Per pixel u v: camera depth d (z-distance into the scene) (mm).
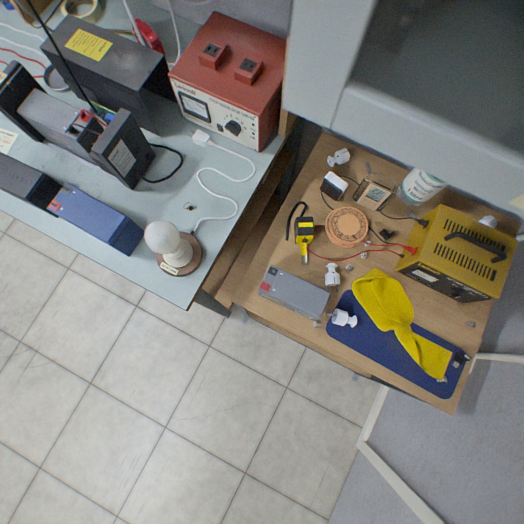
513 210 249
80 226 544
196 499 1221
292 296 639
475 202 787
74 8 766
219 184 663
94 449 1258
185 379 1319
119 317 1373
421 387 686
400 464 963
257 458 1254
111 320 1370
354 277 744
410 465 916
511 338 786
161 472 1241
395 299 729
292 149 931
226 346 1349
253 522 1205
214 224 643
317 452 1260
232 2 667
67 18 593
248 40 589
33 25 712
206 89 564
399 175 802
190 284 616
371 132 247
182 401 1300
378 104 221
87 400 1298
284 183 1152
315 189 792
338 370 1330
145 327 1364
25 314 1373
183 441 1266
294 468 1247
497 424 701
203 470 1244
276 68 575
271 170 921
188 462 1250
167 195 657
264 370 1329
